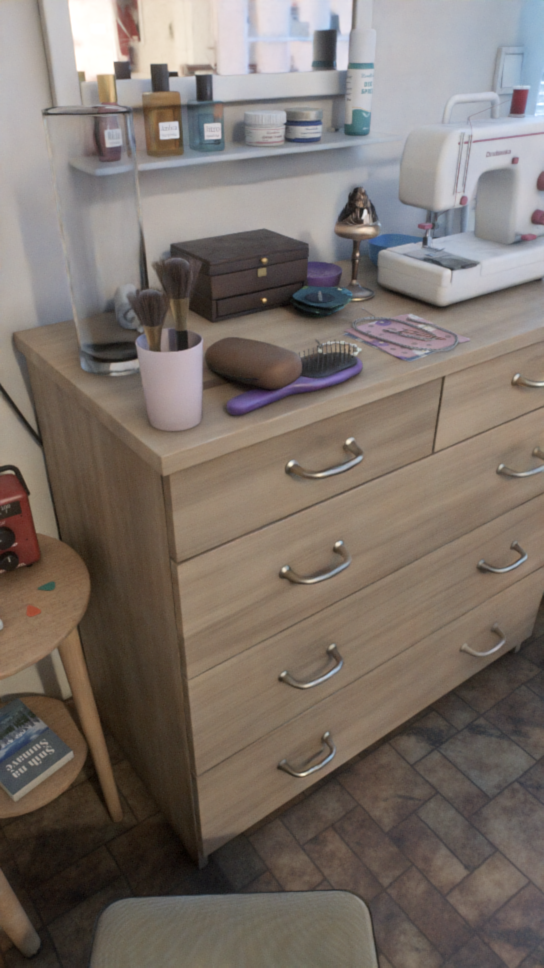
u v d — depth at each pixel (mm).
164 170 1096
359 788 1363
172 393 758
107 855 1254
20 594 1010
